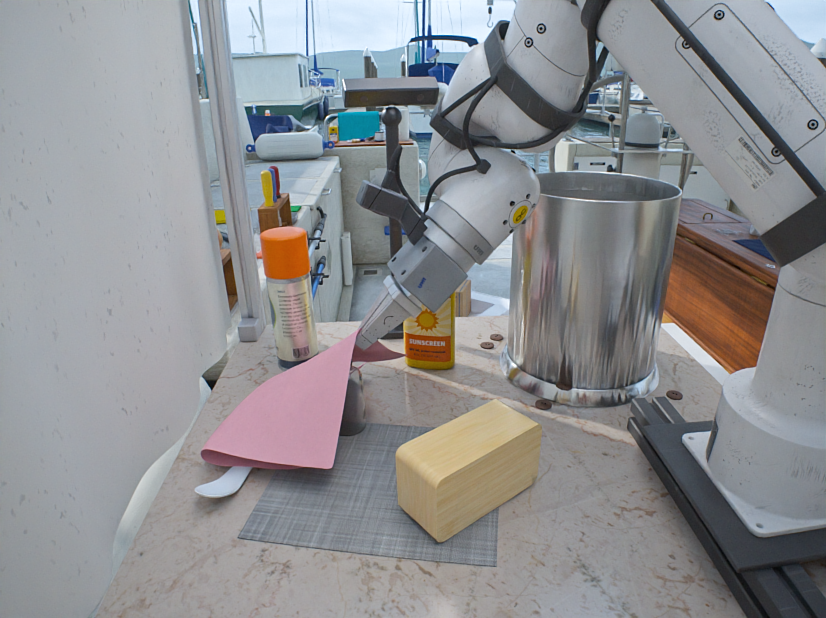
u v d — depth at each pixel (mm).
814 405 370
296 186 2468
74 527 364
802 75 246
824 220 248
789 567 358
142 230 512
